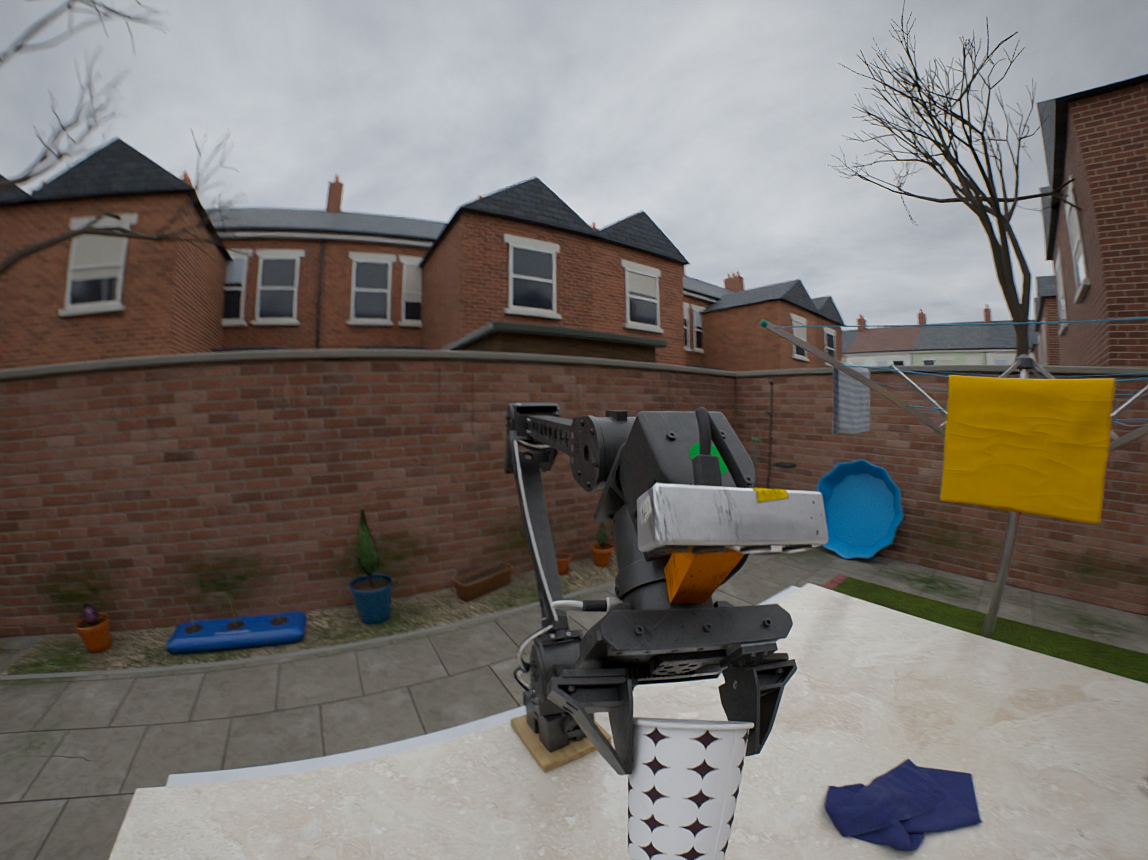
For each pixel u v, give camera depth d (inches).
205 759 43.07
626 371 150.71
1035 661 20.70
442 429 117.07
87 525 65.02
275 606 94.62
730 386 184.69
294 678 70.13
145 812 11.48
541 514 27.12
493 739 23.52
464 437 120.79
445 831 16.06
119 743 38.44
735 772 6.38
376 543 99.85
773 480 172.31
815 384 151.62
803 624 35.92
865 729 20.66
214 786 15.10
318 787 17.44
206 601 83.97
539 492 28.06
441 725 62.86
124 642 65.49
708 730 6.60
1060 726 13.78
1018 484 28.99
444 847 15.05
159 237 148.46
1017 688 18.85
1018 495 28.97
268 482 92.55
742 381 183.00
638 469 9.18
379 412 107.03
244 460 88.75
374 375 105.35
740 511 6.61
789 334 48.75
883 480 128.43
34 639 52.52
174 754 41.50
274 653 77.50
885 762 17.39
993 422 31.22
